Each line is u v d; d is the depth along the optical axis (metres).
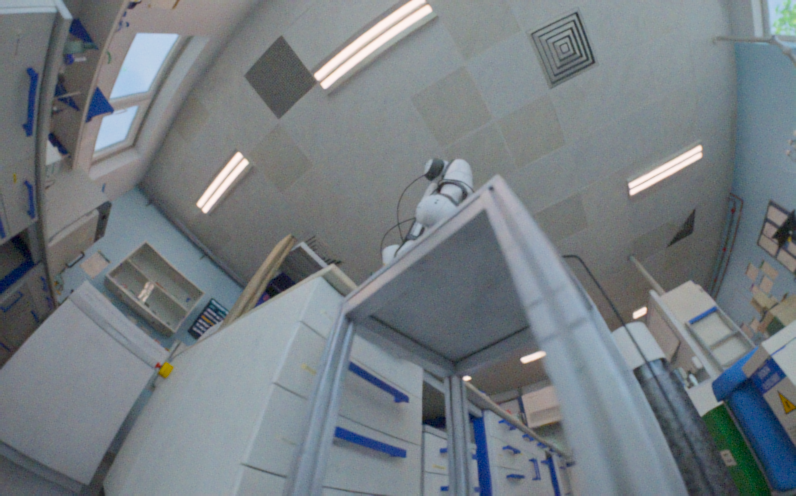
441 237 0.371
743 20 1.158
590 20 1.632
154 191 2.669
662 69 1.763
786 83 1.061
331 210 2.842
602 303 3.743
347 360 0.415
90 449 0.519
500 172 2.537
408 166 2.531
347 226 2.965
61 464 0.376
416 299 0.494
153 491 0.311
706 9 1.310
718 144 2.091
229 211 2.861
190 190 2.677
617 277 3.394
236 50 1.822
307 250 1.438
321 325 0.570
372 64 1.975
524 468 1.258
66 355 0.589
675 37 1.557
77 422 0.523
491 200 0.326
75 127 0.818
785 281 1.761
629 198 2.591
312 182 2.641
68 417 0.496
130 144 1.946
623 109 2.056
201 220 2.945
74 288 1.502
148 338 0.998
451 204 0.750
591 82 1.950
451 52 1.907
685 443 0.500
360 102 2.169
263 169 2.545
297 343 0.487
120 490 0.375
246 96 2.085
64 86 0.673
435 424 1.282
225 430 0.363
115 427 0.671
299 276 1.570
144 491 0.324
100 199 1.153
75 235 0.994
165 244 2.664
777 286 1.912
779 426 0.403
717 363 1.435
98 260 1.822
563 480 2.102
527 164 2.473
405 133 2.337
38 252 0.676
